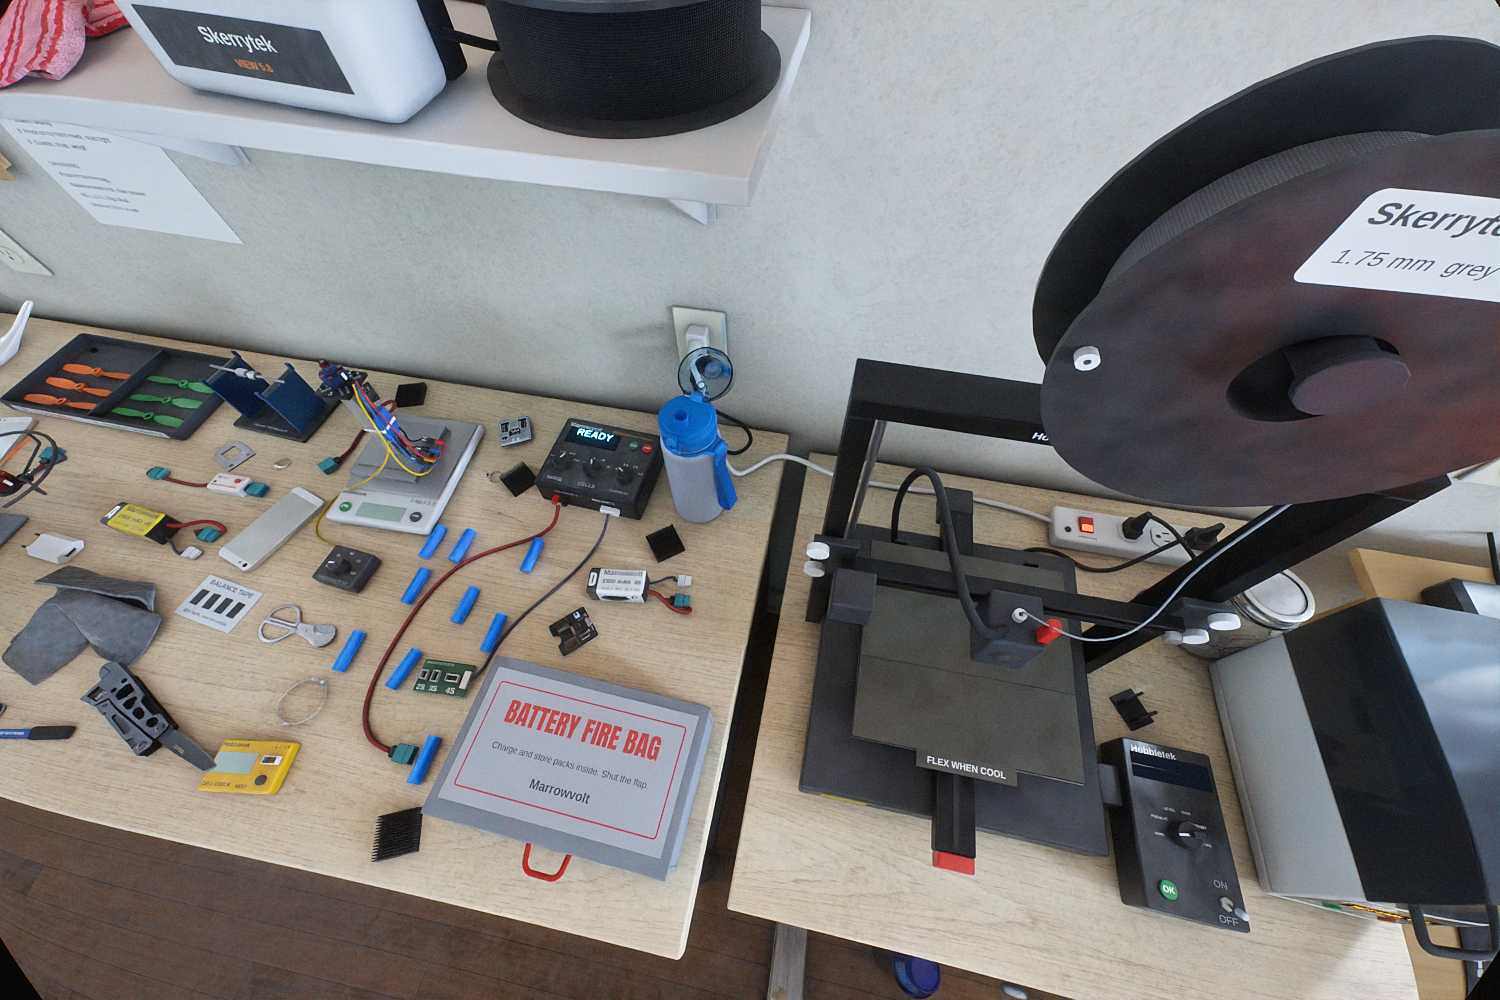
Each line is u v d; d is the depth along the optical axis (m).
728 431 0.907
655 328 0.788
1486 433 0.251
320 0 0.304
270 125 0.359
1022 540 0.848
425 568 0.765
